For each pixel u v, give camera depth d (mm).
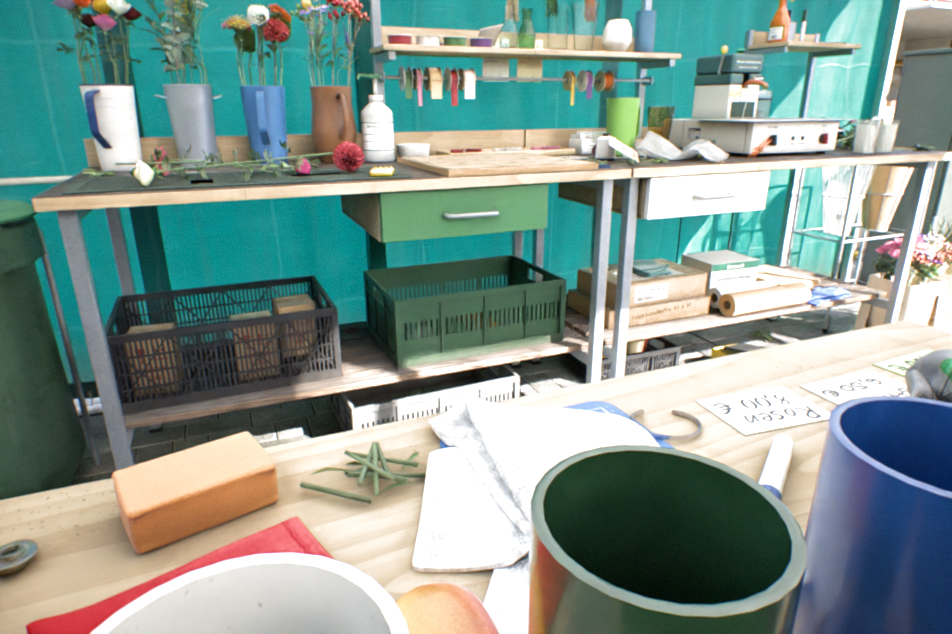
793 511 442
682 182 1908
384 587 374
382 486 473
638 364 2508
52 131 2020
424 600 286
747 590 217
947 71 3208
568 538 234
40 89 1976
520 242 2473
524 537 401
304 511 444
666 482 234
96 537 418
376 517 437
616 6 2664
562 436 454
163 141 1933
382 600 162
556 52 2128
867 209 3107
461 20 2433
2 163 1985
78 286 1384
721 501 222
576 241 2942
